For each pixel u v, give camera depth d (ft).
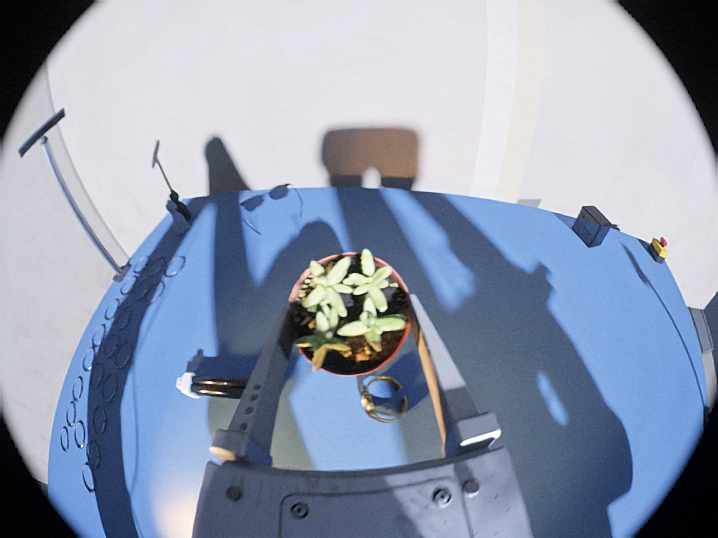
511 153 1.774
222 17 1.076
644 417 0.477
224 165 2.541
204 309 1.326
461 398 0.295
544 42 0.832
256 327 1.223
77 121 1.684
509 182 2.002
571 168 1.607
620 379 0.712
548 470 0.580
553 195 1.909
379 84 1.625
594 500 0.345
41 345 1.979
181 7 0.822
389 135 1.990
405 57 1.384
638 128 0.827
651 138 0.767
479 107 1.556
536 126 1.477
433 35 1.167
